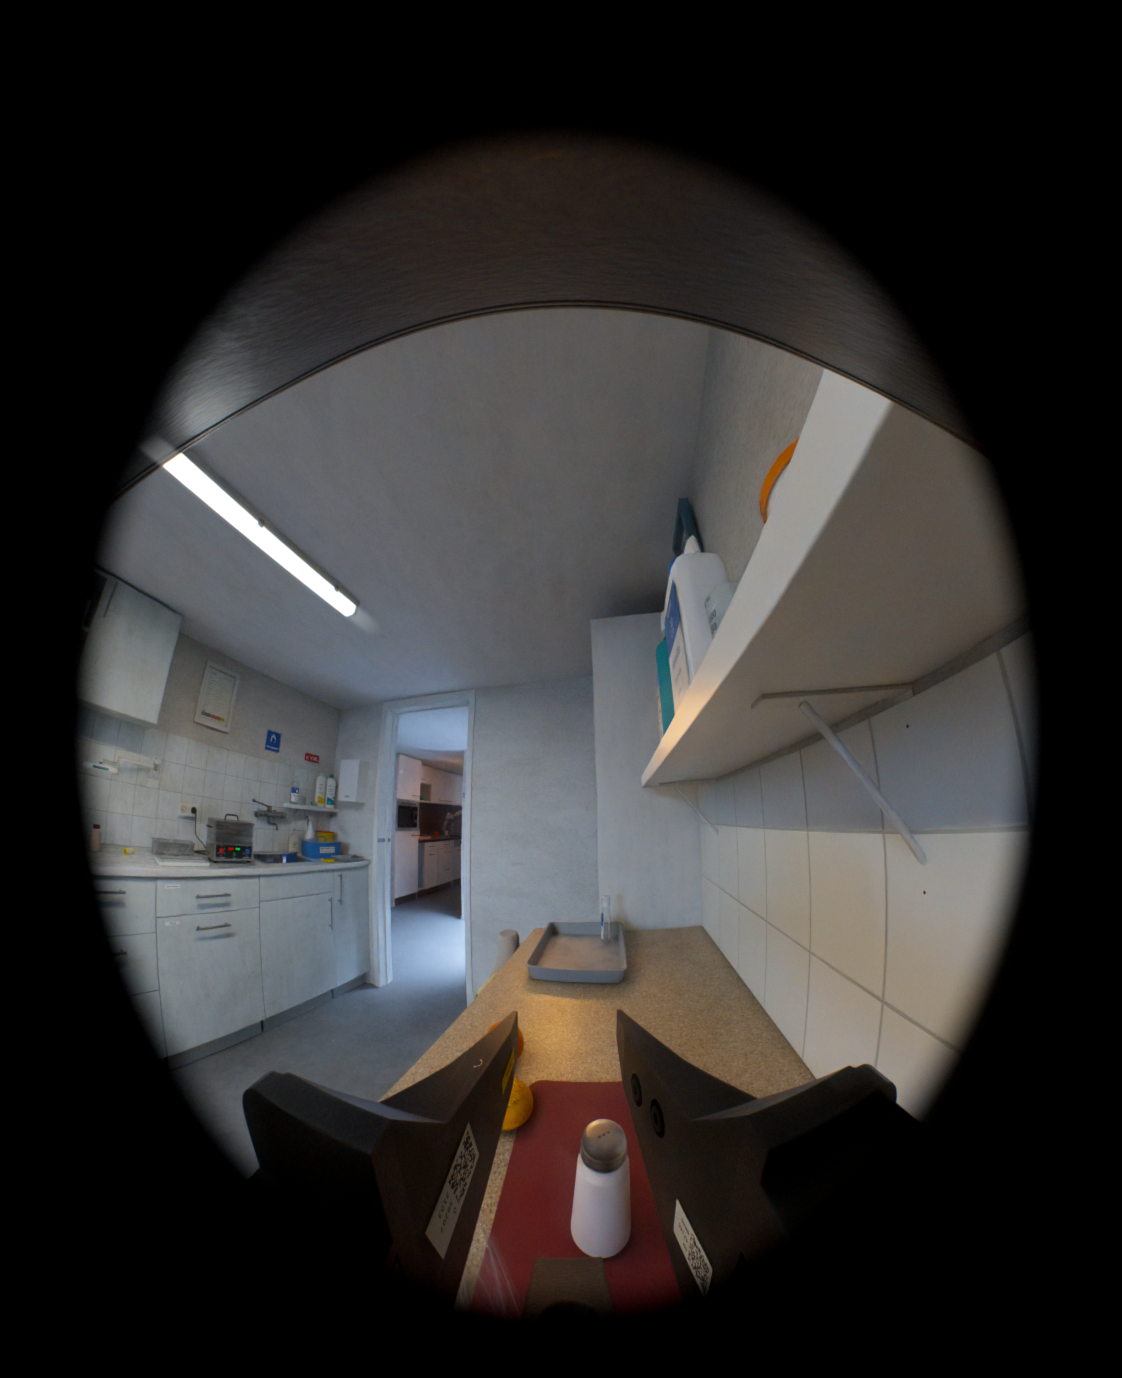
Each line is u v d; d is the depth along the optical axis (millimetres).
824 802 303
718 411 478
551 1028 457
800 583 92
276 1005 1112
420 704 2319
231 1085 606
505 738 2098
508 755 2067
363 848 2182
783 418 286
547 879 1836
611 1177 138
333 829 2297
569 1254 114
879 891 194
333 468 641
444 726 3150
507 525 939
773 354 259
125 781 717
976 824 98
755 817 521
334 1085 904
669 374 508
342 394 477
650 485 794
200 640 1196
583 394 569
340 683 2013
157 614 795
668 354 468
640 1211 146
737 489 481
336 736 2487
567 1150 220
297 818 1972
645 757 1068
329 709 2413
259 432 467
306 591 1078
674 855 974
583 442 684
